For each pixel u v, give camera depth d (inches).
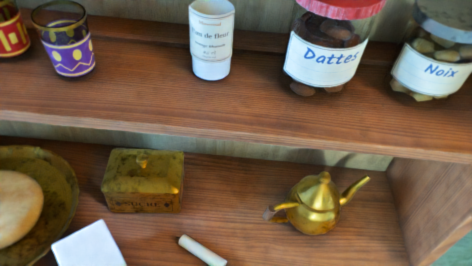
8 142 32.90
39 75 19.59
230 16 17.43
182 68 20.66
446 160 18.13
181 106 18.71
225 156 33.18
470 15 16.71
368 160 32.21
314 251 27.85
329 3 15.21
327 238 28.60
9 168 30.99
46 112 17.92
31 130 32.60
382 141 17.92
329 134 18.02
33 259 26.29
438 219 24.38
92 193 30.01
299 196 26.35
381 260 27.73
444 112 19.49
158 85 19.63
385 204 30.90
